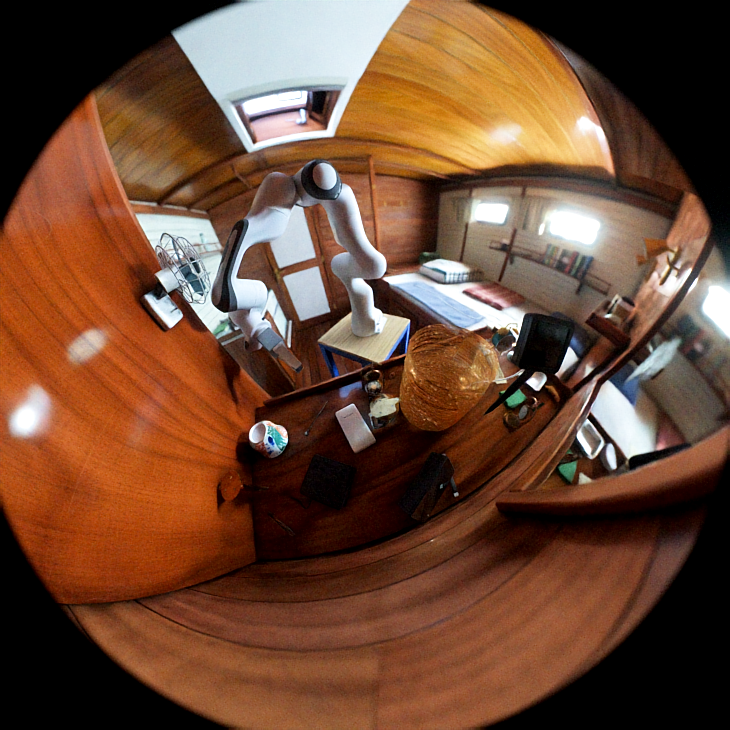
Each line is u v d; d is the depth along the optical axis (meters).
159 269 0.200
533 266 0.953
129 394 0.126
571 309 0.748
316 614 0.061
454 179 1.097
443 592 0.059
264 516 0.285
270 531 0.259
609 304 0.259
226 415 0.365
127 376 0.127
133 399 0.131
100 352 0.084
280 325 1.833
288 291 2.034
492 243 1.258
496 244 1.219
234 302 0.334
